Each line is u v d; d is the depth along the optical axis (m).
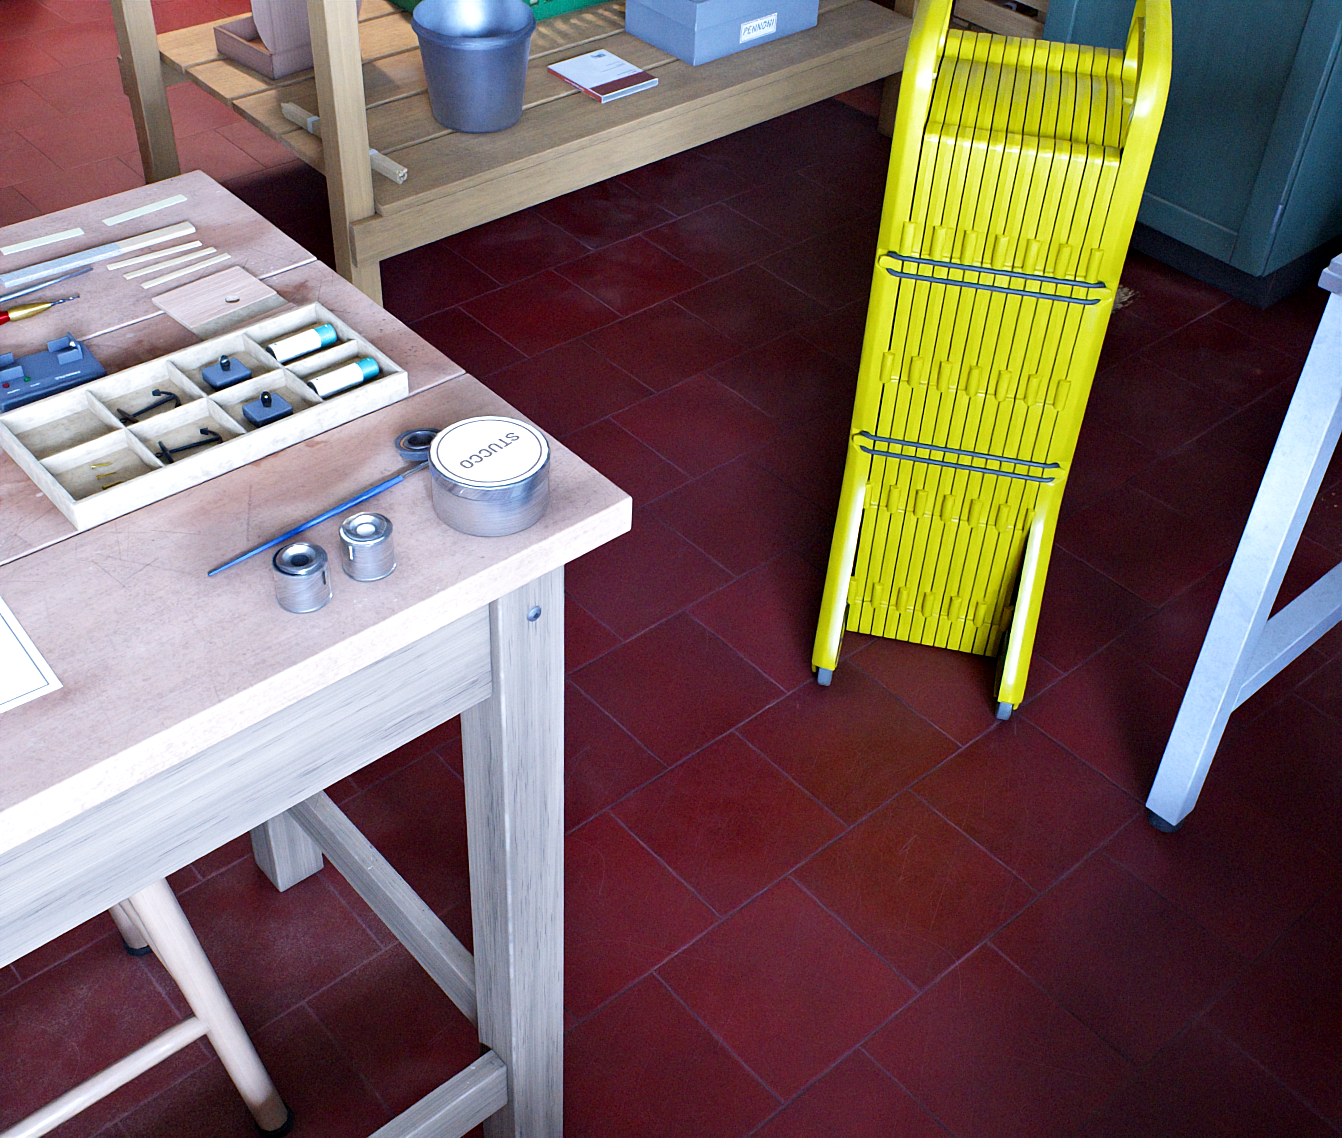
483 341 2.578
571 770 1.881
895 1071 1.595
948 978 1.682
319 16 2.202
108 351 1.129
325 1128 1.524
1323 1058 1.631
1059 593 2.163
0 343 1.130
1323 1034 1.652
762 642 2.064
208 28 2.857
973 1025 1.640
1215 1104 1.585
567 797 1.849
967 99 1.705
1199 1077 1.607
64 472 1.016
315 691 0.919
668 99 2.724
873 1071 1.594
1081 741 1.953
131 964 1.654
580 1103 1.554
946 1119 1.558
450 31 2.628
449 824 1.811
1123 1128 1.560
